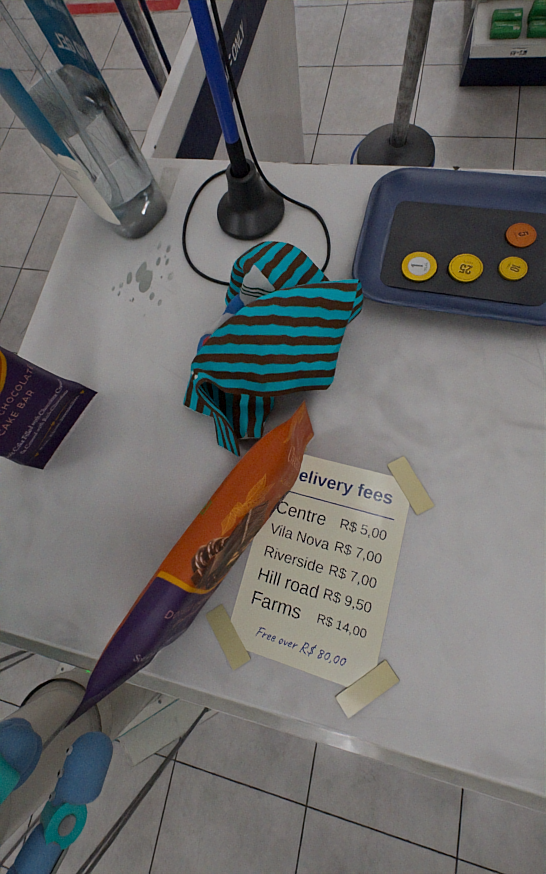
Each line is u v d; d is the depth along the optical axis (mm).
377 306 273
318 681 219
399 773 952
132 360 290
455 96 1453
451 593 221
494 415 242
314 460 251
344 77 1555
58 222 1575
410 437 246
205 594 205
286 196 295
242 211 289
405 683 213
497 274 261
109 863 990
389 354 262
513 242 263
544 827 888
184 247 306
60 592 253
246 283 227
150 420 275
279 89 823
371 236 277
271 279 232
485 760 199
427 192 283
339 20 1641
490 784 213
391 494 238
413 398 252
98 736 141
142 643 170
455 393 249
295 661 223
